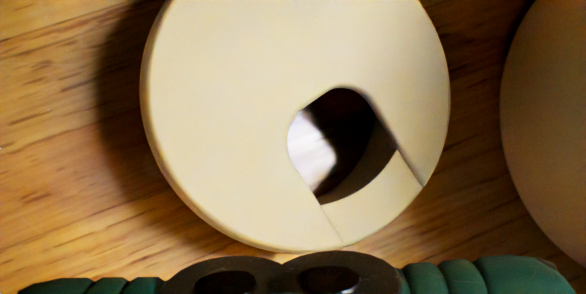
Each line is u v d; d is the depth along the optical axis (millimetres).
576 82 251
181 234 261
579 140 251
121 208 257
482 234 288
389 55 256
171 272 260
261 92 245
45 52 253
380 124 274
